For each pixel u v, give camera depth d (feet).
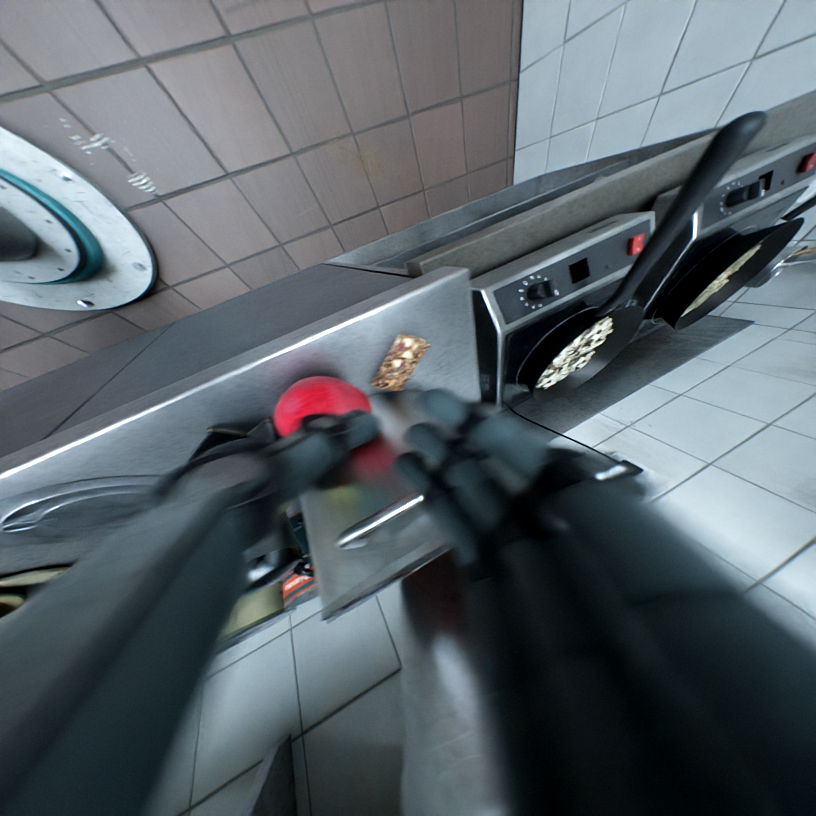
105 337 2.420
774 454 1.495
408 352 0.783
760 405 1.730
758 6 1.388
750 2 1.396
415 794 0.375
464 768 0.338
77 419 0.878
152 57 1.527
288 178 2.181
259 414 0.760
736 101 1.624
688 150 1.120
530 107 2.467
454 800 0.326
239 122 1.845
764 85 1.521
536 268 0.981
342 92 1.964
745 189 1.100
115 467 0.668
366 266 1.540
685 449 1.655
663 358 2.236
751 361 2.004
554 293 0.942
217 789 1.147
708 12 1.502
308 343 0.655
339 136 2.133
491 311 0.993
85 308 2.110
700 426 1.739
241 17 1.557
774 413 1.666
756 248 1.478
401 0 1.774
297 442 0.172
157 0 1.412
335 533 0.574
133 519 0.845
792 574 1.135
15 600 0.830
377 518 0.429
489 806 0.303
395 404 0.870
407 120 2.250
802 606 1.063
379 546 0.496
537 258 1.025
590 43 1.919
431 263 0.954
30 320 2.110
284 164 2.108
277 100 1.851
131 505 0.793
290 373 0.700
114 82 1.527
